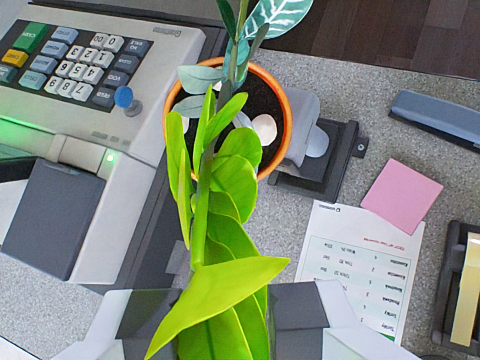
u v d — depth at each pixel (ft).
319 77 2.225
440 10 5.223
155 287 2.072
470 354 1.577
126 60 2.001
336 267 1.973
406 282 1.862
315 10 5.786
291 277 2.033
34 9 2.425
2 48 2.331
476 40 5.001
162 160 2.009
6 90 2.167
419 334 1.804
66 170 1.693
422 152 1.971
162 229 1.998
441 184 1.912
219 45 2.055
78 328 2.345
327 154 2.040
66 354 0.228
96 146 1.798
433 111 1.845
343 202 2.035
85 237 1.699
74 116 1.966
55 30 2.287
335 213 2.031
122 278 1.932
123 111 1.905
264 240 2.118
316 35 5.696
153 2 4.215
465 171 1.892
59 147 1.864
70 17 2.310
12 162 1.818
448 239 1.719
